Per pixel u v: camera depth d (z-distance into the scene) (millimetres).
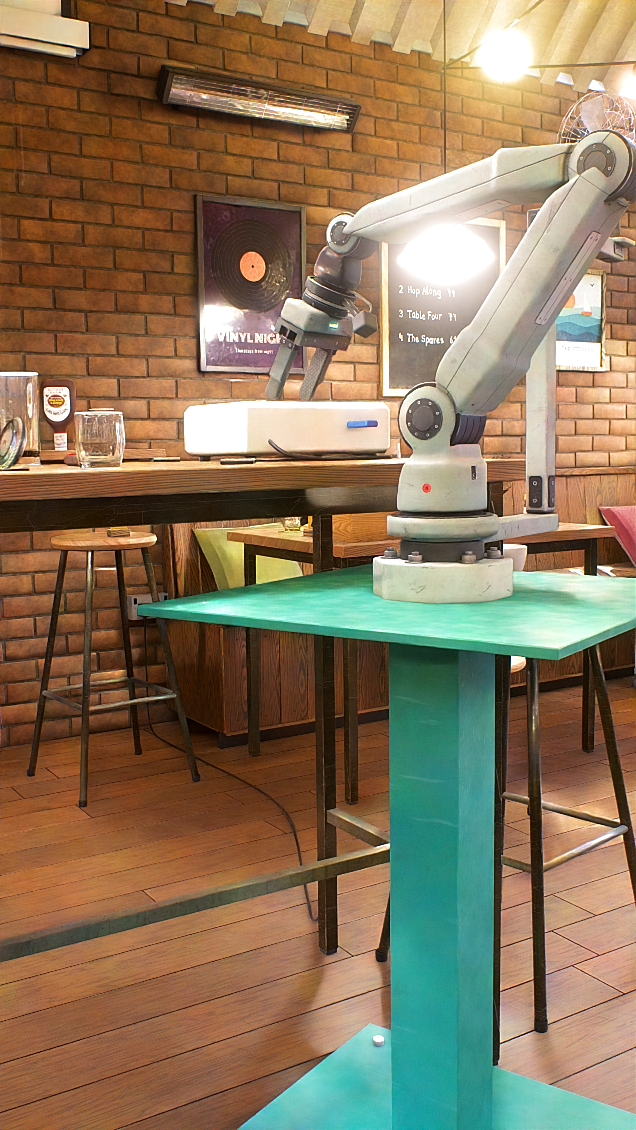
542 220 1211
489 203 1275
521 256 1230
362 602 1315
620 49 4871
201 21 3930
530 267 1225
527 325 1252
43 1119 1673
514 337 1249
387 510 1586
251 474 1418
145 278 3905
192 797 3218
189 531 4006
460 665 1323
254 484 1422
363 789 3269
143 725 4053
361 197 4352
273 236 4148
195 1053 1854
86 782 3153
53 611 3373
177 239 3954
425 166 4503
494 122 4674
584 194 1180
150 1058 1840
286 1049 1862
